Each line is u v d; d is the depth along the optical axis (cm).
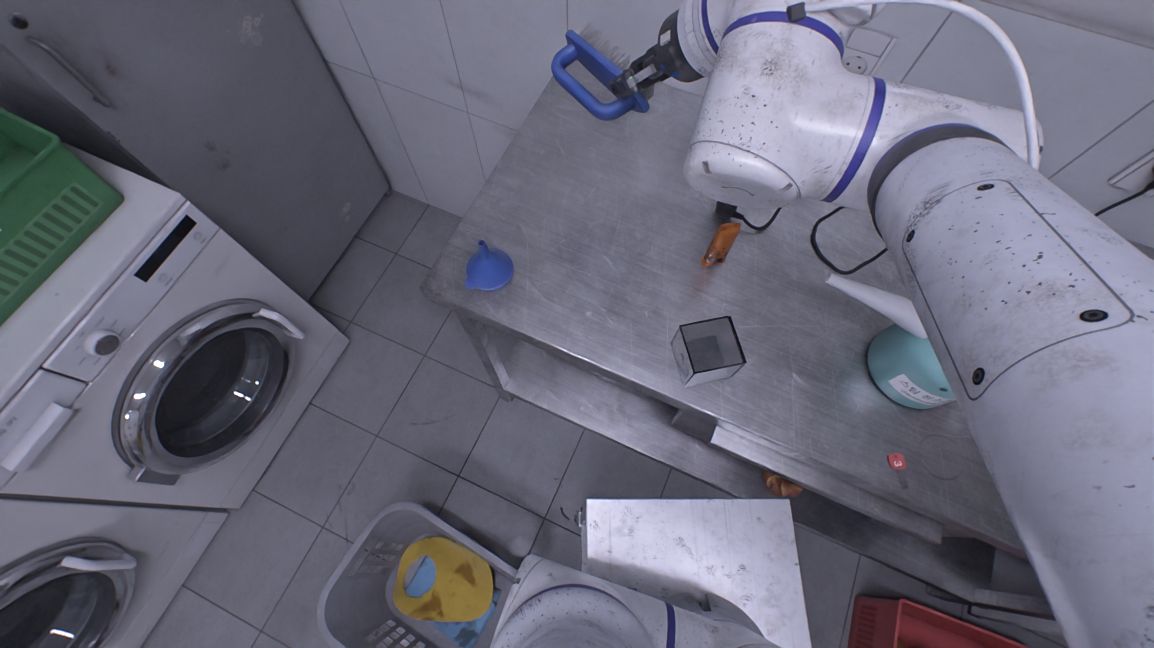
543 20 103.7
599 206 93.3
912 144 35.1
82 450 102.3
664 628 53.1
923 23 75.7
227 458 142.5
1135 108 73.7
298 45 134.3
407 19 119.4
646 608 55.1
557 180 95.4
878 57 81.6
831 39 39.7
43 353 88.6
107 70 97.7
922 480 75.6
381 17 122.5
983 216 25.3
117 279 95.7
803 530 156.6
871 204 37.1
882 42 79.5
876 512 78.6
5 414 86.7
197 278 111.3
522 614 45.9
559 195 94.1
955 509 74.1
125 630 135.0
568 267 88.6
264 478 161.8
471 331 110.2
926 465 76.4
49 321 89.9
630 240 90.6
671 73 57.5
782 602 76.5
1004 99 80.0
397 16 120.0
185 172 119.6
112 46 96.9
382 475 162.2
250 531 156.0
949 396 71.8
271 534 155.7
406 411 169.9
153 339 107.2
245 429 138.8
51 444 96.1
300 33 133.5
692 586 77.3
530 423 168.5
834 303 86.2
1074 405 16.3
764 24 39.8
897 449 77.2
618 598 51.0
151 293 102.4
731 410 79.4
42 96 98.0
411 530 149.0
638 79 59.2
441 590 147.5
